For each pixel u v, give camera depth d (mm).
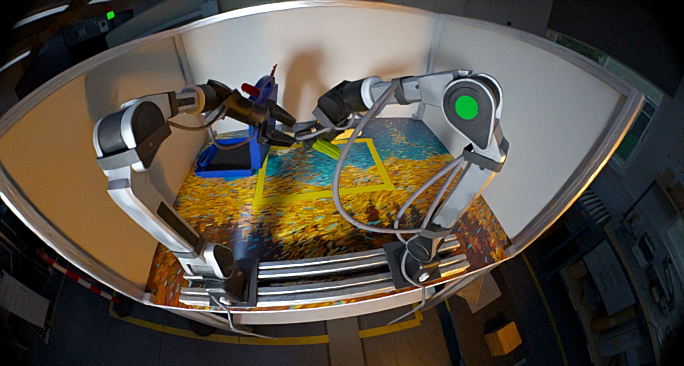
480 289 1094
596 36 612
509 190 563
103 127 133
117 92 339
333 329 1139
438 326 1123
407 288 485
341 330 1136
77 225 224
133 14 1514
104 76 274
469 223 621
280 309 444
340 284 457
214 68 738
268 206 663
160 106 194
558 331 883
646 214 481
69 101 179
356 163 817
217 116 350
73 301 799
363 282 461
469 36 577
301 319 984
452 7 2365
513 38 394
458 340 901
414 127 1040
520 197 516
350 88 316
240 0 994
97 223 289
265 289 440
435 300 1001
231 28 628
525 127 459
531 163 459
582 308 803
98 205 299
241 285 421
